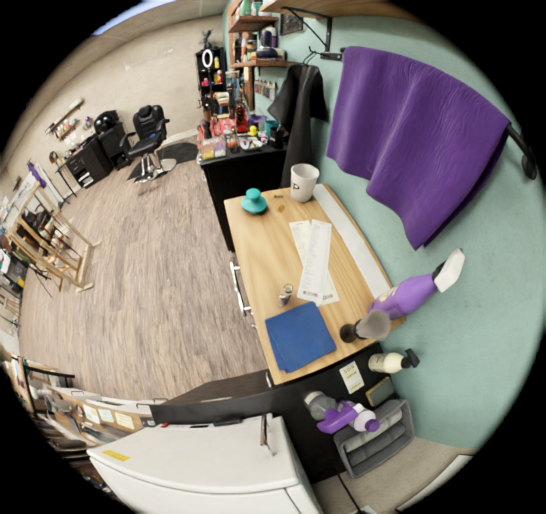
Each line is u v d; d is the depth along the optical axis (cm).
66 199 204.4
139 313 119.8
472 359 14.3
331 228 49.1
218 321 121.3
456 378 17.4
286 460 14.0
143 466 8.4
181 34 80.8
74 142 142.0
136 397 84.6
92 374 83.9
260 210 48.8
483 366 10.4
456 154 10.7
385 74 13.5
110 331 108.7
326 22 14.5
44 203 173.5
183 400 46.3
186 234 157.9
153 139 168.5
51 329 91.1
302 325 35.6
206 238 155.7
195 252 148.5
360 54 13.4
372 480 13.6
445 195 15.2
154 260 144.1
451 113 7.9
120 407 52.3
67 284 124.5
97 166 197.9
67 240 158.0
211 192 85.2
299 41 30.4
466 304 18.7
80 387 71.2
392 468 14.5
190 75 166.8
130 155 157.9
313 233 47.9
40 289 112.5
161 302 125.9
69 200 214.5
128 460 8.2
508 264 8.3
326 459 28.0
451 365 20.2
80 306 114.8
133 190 197.9
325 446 31.1
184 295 129.7
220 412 37.7
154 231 160.2
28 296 98.6
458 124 7.8
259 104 100.1
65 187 199.3
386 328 23.7
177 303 126.3
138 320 116.9
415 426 25.5
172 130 251.1
